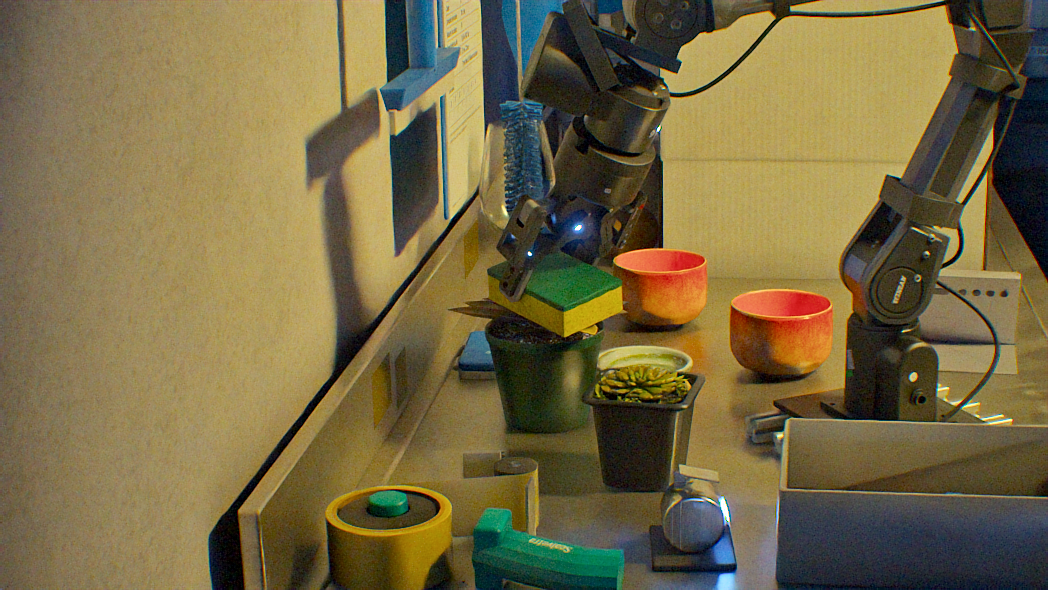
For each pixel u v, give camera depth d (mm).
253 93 1216
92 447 930
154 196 1021
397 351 1546
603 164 1379
